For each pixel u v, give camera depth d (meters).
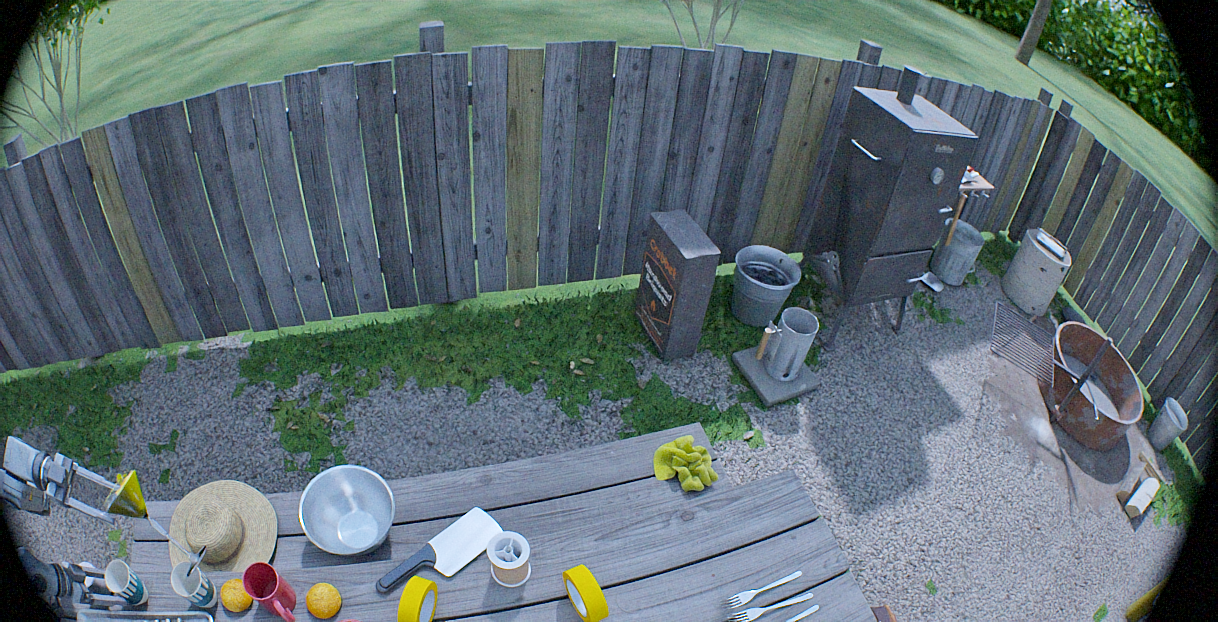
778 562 1.057
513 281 2.645
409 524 1.383
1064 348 2.716
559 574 1.019
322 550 1.278
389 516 1.343
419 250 2.374
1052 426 2.305
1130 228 2.534
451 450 2.073
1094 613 1.449
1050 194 3.238
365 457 1.998
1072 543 1.756
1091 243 2.918
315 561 1.250
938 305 2.996
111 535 1.463
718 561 1.058
